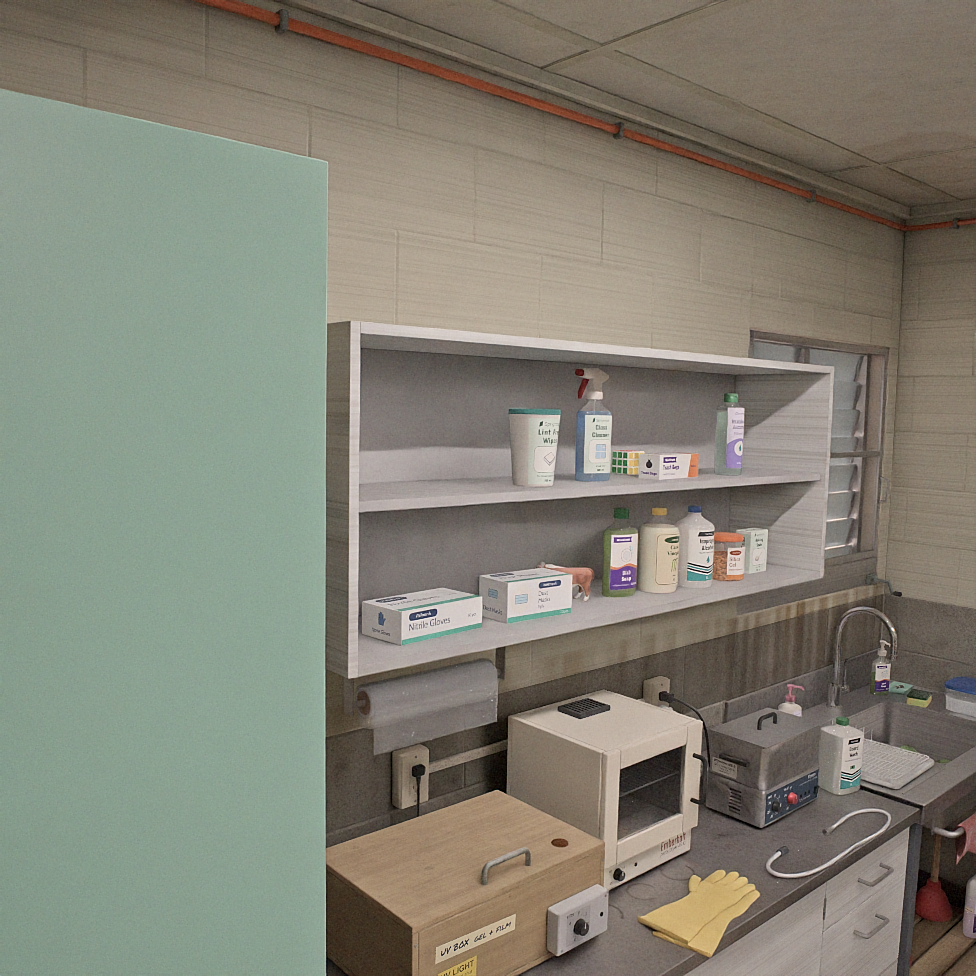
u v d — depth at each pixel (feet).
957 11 5.302
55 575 1.688
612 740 5.960
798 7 5.346
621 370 7.325
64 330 1.663
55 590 1.690
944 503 10.332
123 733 1.801
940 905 10.060
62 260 1.650
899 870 7.295
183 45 4.837
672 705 8.240
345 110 5.530
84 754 1.750
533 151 6.573
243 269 1.900
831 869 6.334
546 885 5.092
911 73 6.317
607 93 6.894
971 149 7.995
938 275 10.262
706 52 6.083
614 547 6.539
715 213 8.079
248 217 1.898
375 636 5.296
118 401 1.743
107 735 1.779
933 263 10.301
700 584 6.983
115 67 4.615
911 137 7.784
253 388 1.939
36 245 1.617
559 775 6.039
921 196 9.861
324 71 5.411
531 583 5.817
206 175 1.826
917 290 10.454
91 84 4.546
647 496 7.673
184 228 1.805
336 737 5.863
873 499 10.740
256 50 5.115
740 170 8.138
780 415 8.048
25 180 1.595
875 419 10.678
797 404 7.917
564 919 5.070
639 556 6.842
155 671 1.838
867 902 6.944
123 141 1.707
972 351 10.025
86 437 1.707
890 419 10.648
